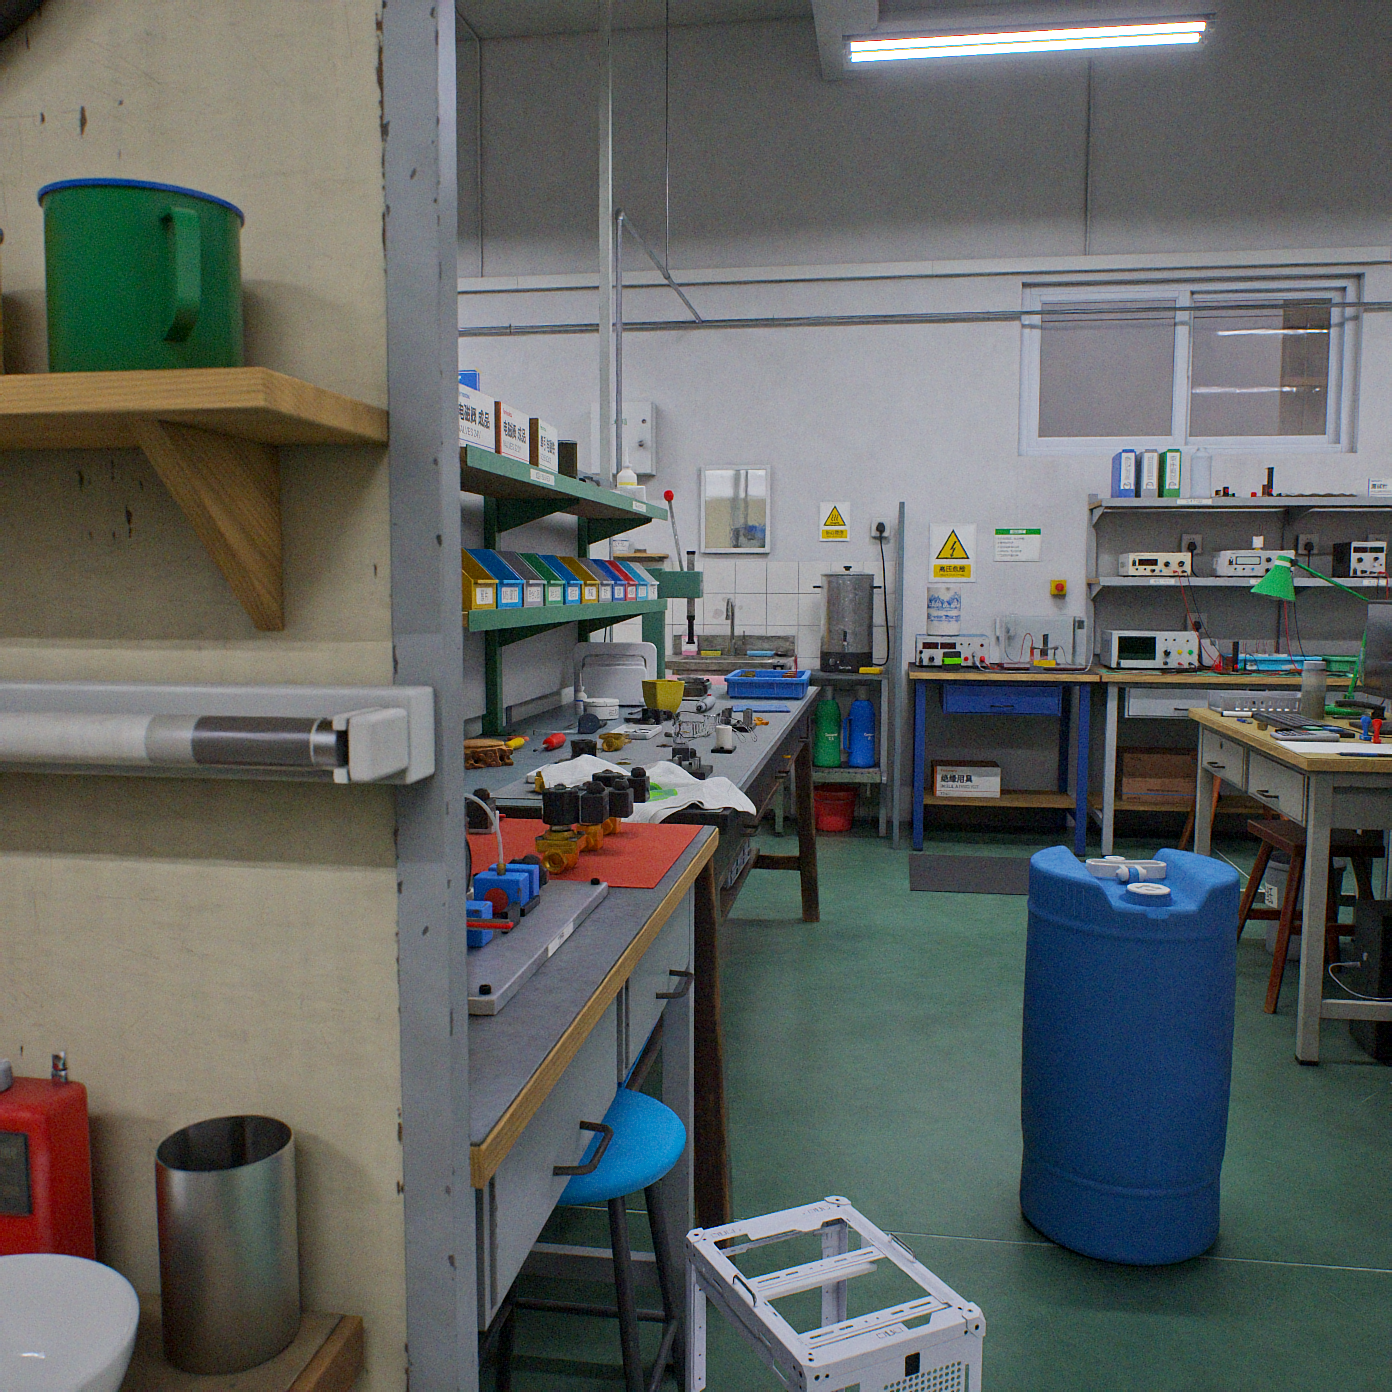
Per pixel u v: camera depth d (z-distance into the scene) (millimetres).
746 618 6082
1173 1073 2033
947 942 3999
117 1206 730
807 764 4157
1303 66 5472
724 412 6015
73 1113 664
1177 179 5598
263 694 640
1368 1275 2057
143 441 570
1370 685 3565
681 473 6075
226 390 529
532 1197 971
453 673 675
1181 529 5691
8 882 722
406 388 651
